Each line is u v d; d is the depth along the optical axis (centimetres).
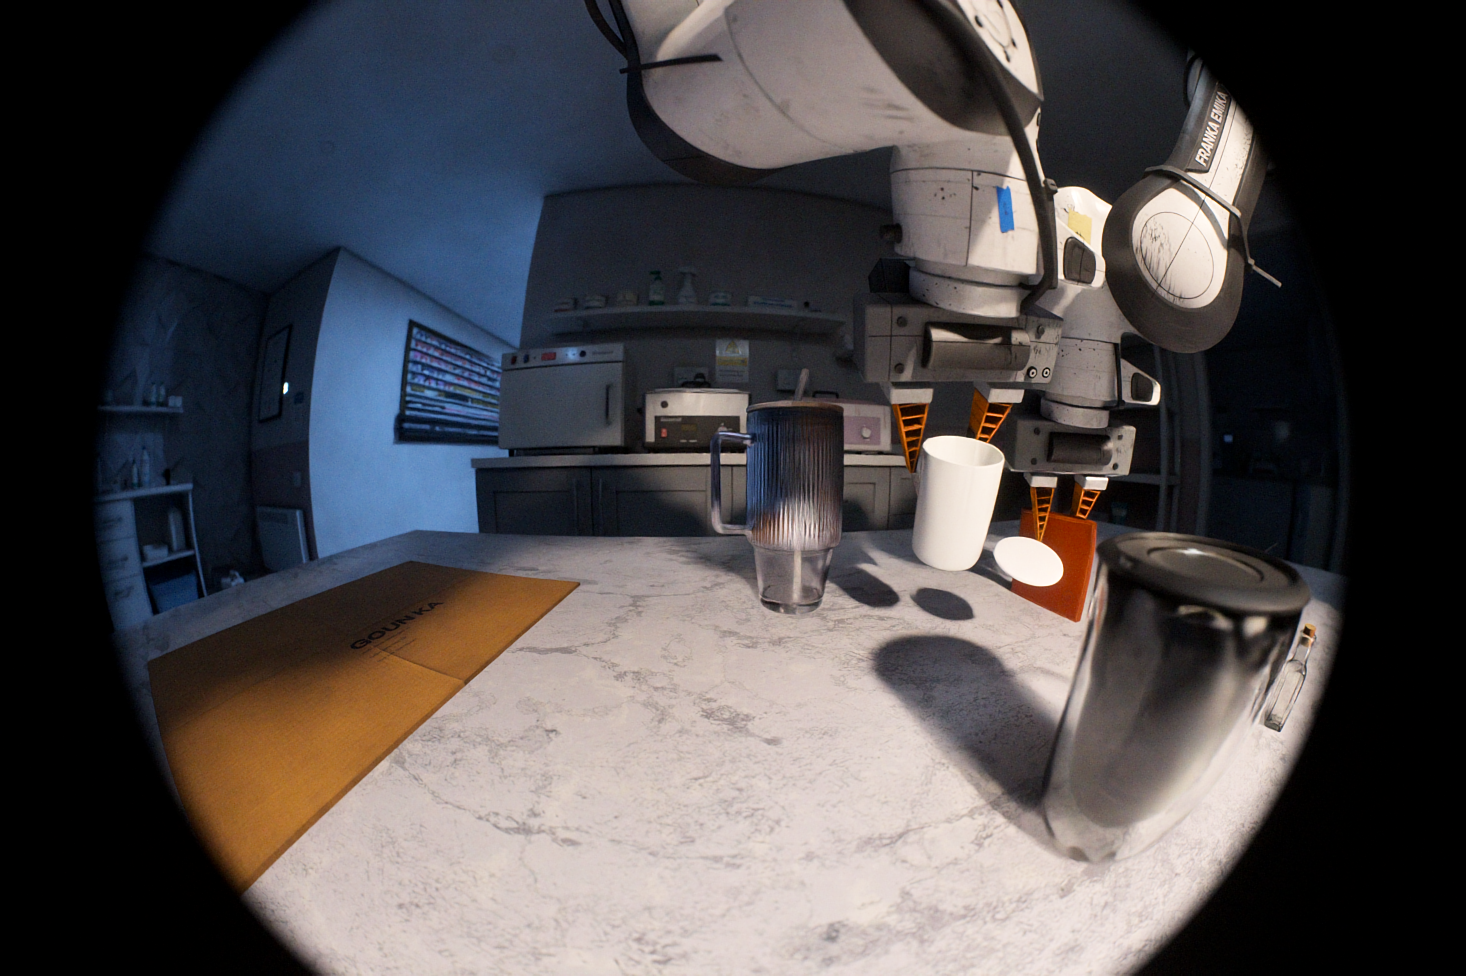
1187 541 5.9
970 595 31.7
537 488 95.5
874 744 14.3
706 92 8.0
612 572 43.2
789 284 151.4
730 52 5.9
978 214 10.1
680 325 145.9
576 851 8.1
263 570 110.7
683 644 26.1
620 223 142.1
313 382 111.1
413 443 218.6
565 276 142.3
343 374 135.9
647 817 10.4
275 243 60.0
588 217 140.2
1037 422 22.6
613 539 61.1
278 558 106.0
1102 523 56.8
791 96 6.8
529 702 17.0
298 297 101.1
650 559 49.5
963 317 15.3
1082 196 11.9
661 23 7.0
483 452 332.8
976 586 33.8
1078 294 15.7
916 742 13.8
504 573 39.6
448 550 47.0
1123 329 14.2
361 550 40.0
